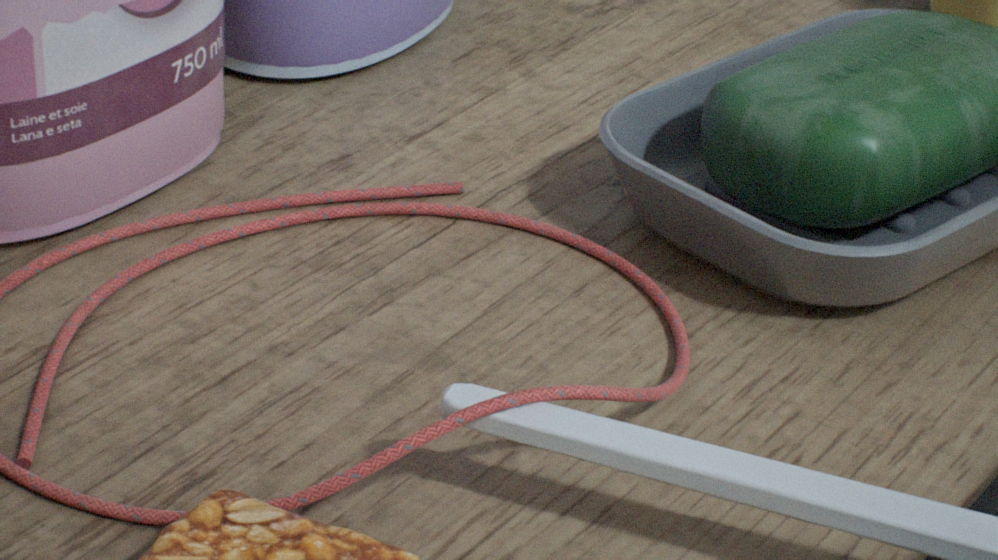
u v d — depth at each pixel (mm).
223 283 472
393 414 431
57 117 467
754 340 460
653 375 447
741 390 444
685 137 517
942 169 478
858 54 496
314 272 477
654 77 571
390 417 430
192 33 492
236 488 407
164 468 412
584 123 546
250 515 377
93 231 489
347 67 560
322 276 476
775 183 473
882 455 426
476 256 486
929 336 465
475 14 602
